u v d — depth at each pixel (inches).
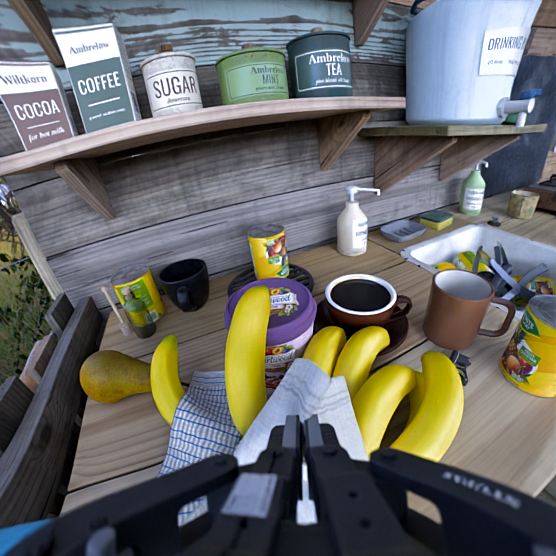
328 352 10.38
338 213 26.18
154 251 20.67
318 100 13.24
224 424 10.05
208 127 14.04
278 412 5.24
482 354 11.96
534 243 21.04
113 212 17.78
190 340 16.69
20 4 9.69
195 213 20.77
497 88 15.39
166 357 11.76
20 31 11.47
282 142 20.85
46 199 15.68
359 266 22.03
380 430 7.36
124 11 12.73
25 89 9.61
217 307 19.47
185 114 11.20
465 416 9.41
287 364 11.25
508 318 10.96
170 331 17.57
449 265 23.39
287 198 23.29
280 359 10.93
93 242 18.66
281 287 12.73
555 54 28.81
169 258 21.44
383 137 22.71
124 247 19.54
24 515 7.46
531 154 36.58
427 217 27.10
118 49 10.59
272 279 13.42
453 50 15.03
